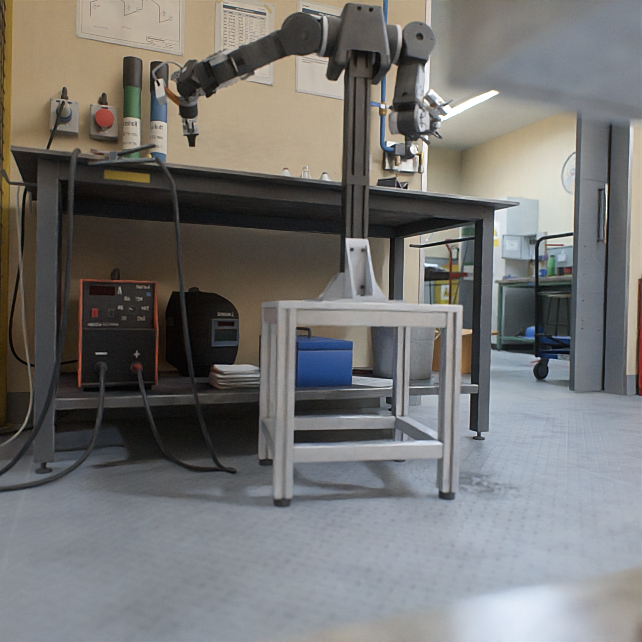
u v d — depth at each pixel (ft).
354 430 7.444
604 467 5.903
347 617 2.912
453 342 4.754
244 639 2.698
